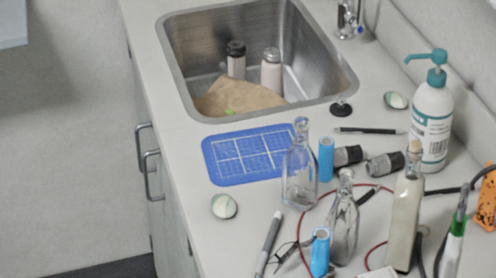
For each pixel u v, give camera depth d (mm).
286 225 1101
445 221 1099
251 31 1700
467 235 1074
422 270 1010
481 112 1172
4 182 1905
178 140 1268
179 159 1227
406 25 1387
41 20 1712
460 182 1169
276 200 1145
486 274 1011
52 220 2016
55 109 1845
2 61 1732
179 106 1348
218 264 1041
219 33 1678
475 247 1054
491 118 1146
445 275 878
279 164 1209
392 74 1423
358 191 1158
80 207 2024
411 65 1394
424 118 1134
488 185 1044
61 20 1729
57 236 2050
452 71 1255
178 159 1227
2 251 2016
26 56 1746
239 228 1097
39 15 1704
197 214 1122
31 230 2011
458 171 1191
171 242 1579
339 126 1293
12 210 1958
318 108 1336
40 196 1964
